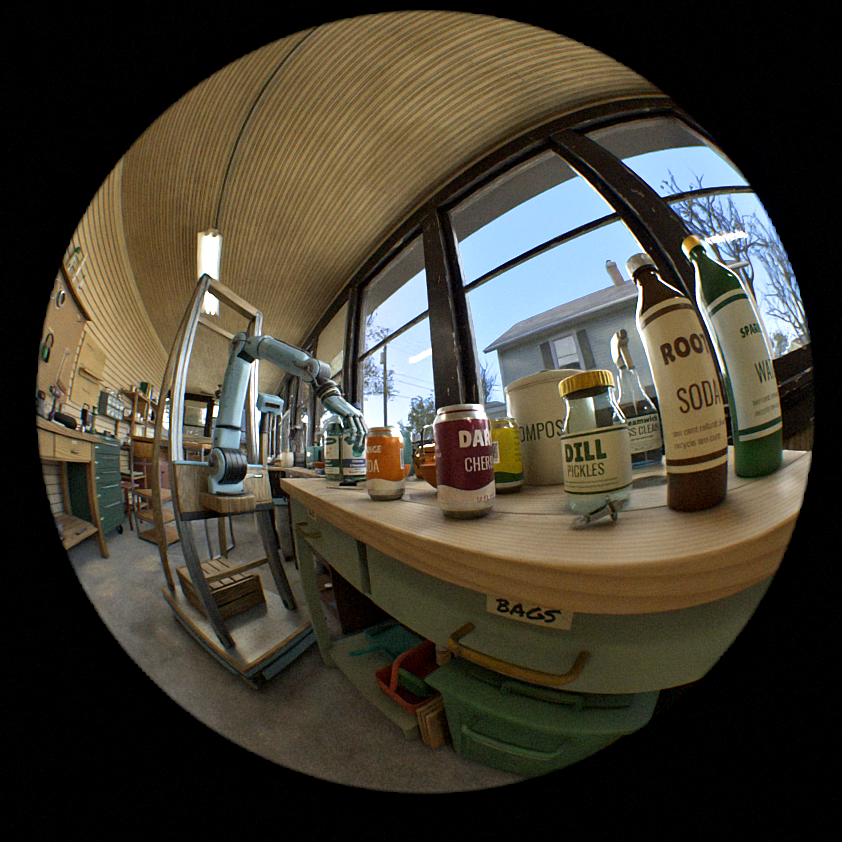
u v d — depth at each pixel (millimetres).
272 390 5329
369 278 1888
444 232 1209
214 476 540
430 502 335
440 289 1104
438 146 888
